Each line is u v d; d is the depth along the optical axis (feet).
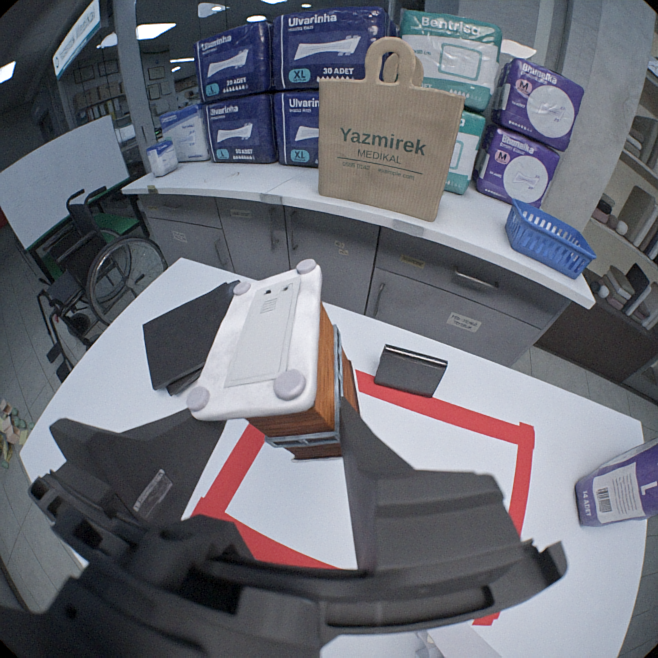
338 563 0.813
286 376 0.262
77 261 2.835
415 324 2.838
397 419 1.268
